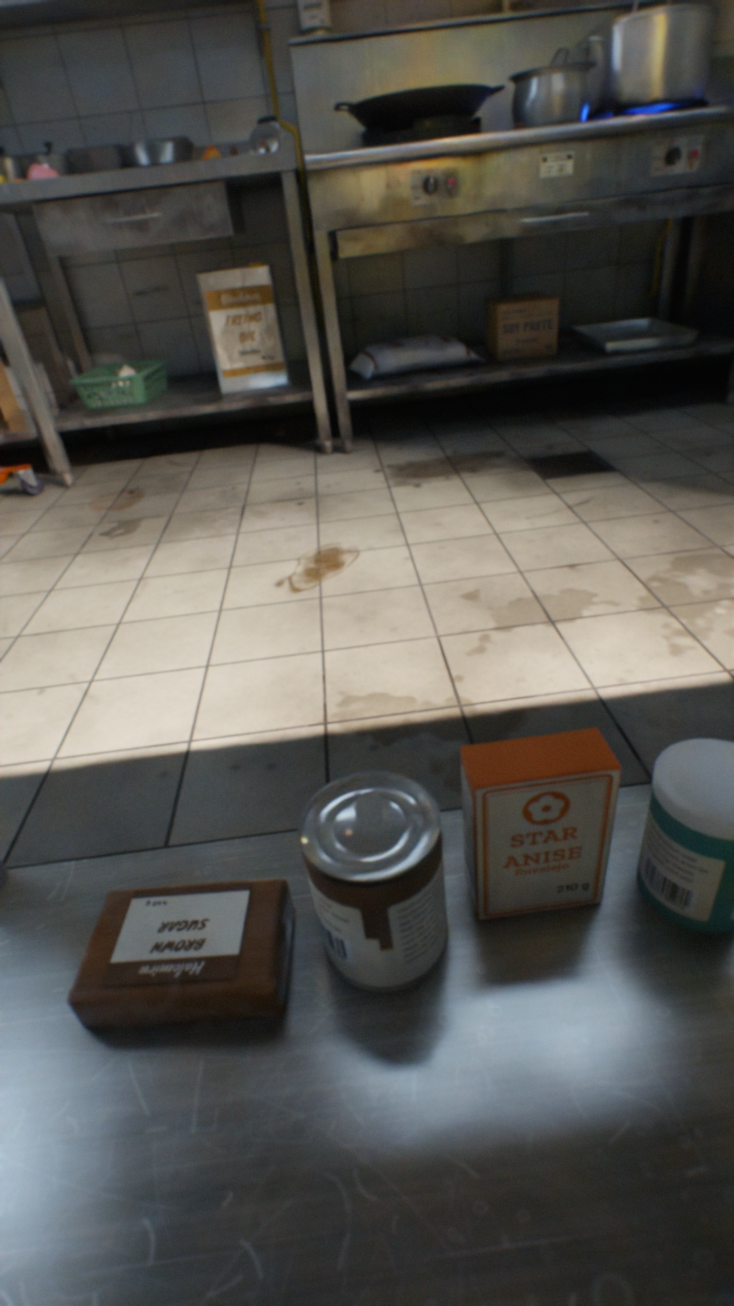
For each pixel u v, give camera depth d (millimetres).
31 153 2121
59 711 1060
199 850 529
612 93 1796
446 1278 300
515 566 1327
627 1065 367
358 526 1590
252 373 2126
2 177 1720
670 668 992
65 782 913
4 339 2003
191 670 1123
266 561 1472
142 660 1167
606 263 2431
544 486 1690
